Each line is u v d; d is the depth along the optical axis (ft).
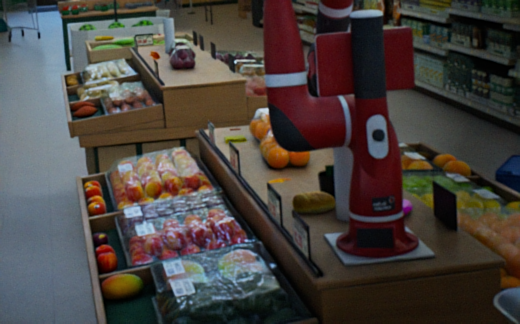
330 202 9.235
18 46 52.947
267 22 8.134
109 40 29.842
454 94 27.532
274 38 8.079
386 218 7.861
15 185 23.278
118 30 34.791
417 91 30.900
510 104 24.590
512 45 24.490
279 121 8.085
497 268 7.554
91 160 18.743
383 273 7.508
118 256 10.343
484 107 25.560
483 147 23.192
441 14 28.862
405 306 7.513
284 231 8.607
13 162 25.691
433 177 11.585
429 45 29.761
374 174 7.872
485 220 9.188
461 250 7.847
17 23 67.125
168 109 17.255
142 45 27.466
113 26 35.447
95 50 27.349
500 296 5.010
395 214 7.888
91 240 10.444
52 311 15.239
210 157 12.465
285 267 8.648
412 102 29.325
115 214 11.306
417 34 30.807
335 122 8.030
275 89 8.092
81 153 26.137
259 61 22.139
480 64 26.810
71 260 17.594
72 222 19.931
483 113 26.133
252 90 18.118
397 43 8.015
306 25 43.481
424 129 25.632
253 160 11.440
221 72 18.322
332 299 7.458
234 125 17.377
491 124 25.519
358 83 7.907
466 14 26.776
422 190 10.869
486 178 11.488
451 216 8.399
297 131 8.024
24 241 18.911
